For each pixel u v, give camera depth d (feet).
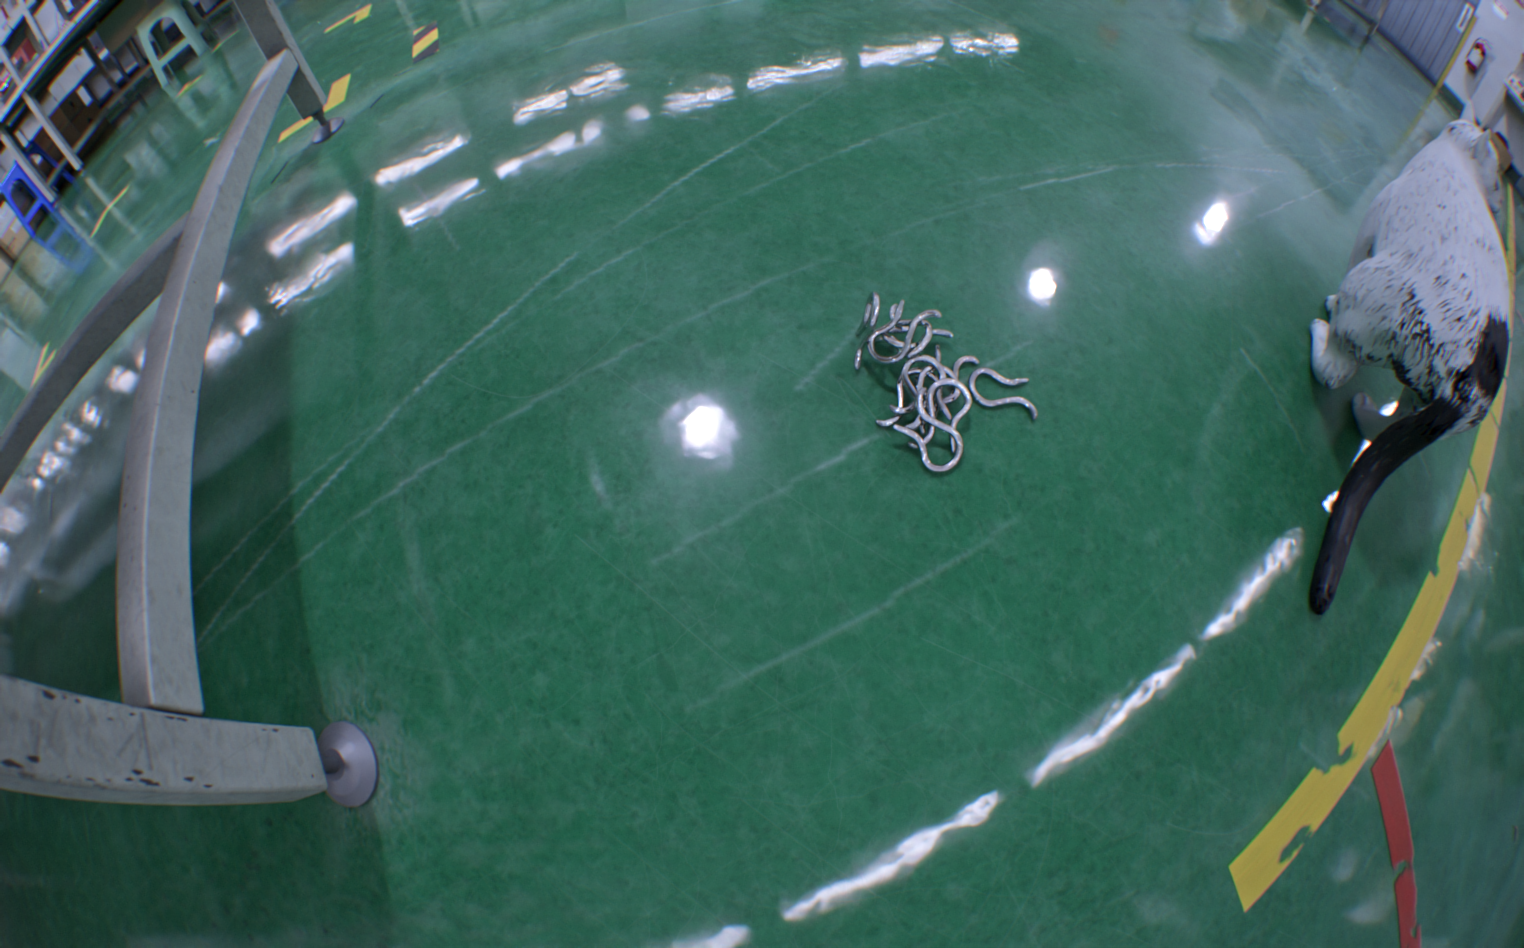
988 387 1.236
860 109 1.667
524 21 2.182
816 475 1.168
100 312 0.850
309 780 0.745
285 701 0.991
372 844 0.877
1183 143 1.675
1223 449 1.158
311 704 0.992
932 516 1.126
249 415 1.307
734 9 2.048
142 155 2.784
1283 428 1.175
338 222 1.617
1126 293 1.345
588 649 1.047
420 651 1.046
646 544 1.125
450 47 2.155
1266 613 0.995
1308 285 1.391
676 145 1.608
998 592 1.061
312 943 0.756
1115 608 1.033
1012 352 1.271
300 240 1.608
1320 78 2.416
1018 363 1.259
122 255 1.938
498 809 0.924
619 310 1.351
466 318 1.373
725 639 1.049
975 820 0.897
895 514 1.131
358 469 1.215
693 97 1.724
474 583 1.101
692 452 1.197
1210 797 0.854
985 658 1.014
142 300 0.946
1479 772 0.639
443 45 2.184
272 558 1.130
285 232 1.647
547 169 1.602
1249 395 1.216
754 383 1.256
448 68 2.036
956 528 1.115
